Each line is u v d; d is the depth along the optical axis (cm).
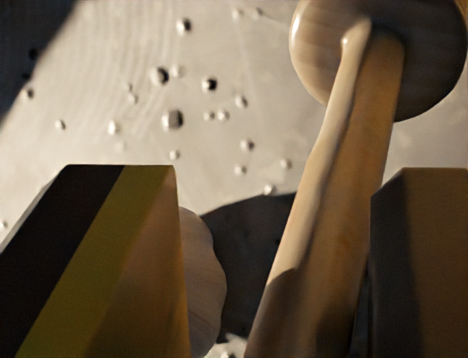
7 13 30.2
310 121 26.2
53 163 30.1
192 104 27.7
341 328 6.8
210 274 25.4
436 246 5.7
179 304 7.3
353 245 7.7
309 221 7.8
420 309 5.0
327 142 9.1
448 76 12.1
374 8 11.8
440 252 5.6
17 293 5.3
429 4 11.7
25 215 6.4
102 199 6.4
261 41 26.6
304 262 7.3
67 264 5.6
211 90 27.4
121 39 28.5
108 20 28.7
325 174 8.5
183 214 25.9
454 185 6.5
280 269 7.4
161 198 6.6
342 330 6.8
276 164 26.8
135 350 5.9
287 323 6.7
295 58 12.4
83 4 29.0
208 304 25.1
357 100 9.9
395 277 5.5
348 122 9.4
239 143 27.2
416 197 6.3
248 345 6.7
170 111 28.1
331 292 7.0
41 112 30.1
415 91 12.2
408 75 12.1
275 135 26.7
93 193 6.5
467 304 5.0
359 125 9.4
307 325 6.6
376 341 5.1
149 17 28.0
